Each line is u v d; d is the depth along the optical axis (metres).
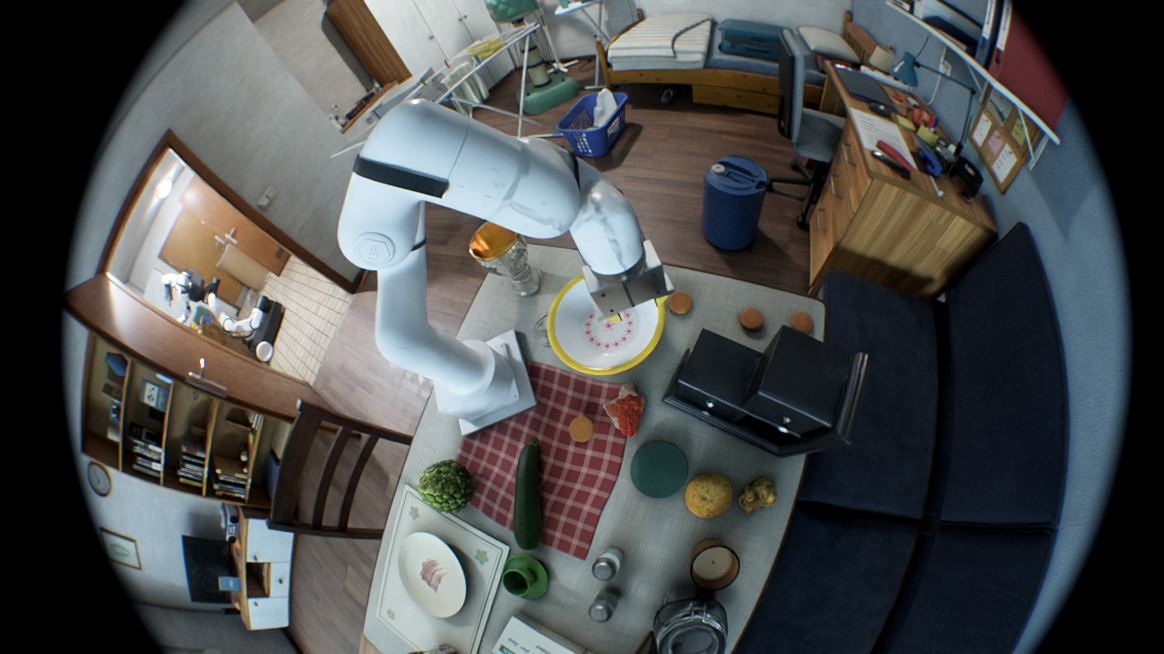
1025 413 0.250
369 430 0.740
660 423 0.529
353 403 1.668
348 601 1.159
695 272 0.621
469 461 0.579
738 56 1.522
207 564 0.631
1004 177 0.333
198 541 0.631
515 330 0.667
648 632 0.391
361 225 0.207
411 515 0.556
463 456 0.585
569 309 0.621
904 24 0.565
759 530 0.422
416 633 0.443
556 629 0.421
